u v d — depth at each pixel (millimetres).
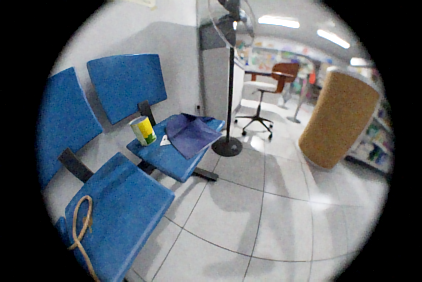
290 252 242
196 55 674
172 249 306
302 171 638
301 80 2844
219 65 735
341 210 284
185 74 657
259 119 1079
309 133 698
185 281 182
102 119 253
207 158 813
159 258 255
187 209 488
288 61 2621
